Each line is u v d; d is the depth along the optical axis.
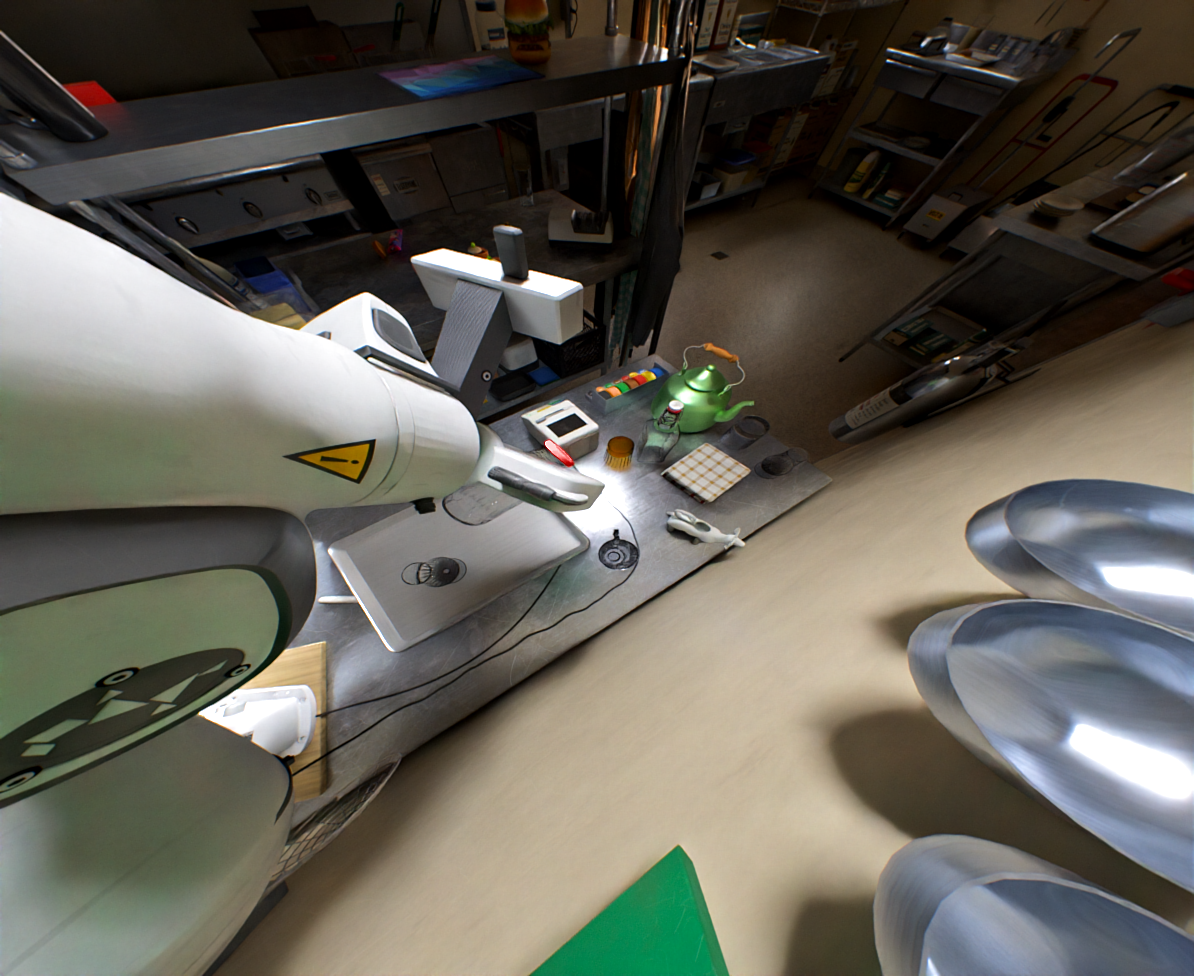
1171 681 0.080
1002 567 0.115
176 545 0.057
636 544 0.615
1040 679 0.095
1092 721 0.086
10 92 0.404
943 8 2.071
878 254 2.572
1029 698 0.093
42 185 0.433
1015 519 0.139
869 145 2.626
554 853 0.175
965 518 0.271
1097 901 0.054
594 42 0.700
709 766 0.173
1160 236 1.019
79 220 1.090
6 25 1.051
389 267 1.000
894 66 2.108
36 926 0.096
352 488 0.095
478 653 0.534
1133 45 1.760
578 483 0.167
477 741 0.411
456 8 1.458
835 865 0.106
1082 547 0.131
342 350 0.088
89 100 0.505
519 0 0.556
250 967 0.226
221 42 1.254
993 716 0.091
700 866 0.129
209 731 0.154
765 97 2.017
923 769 0.118
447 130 1.644
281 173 1.225
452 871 0.206
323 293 0.941
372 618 0.486
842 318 2.228
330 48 1.263
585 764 0.236
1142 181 1.314
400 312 0.910
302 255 1.020
